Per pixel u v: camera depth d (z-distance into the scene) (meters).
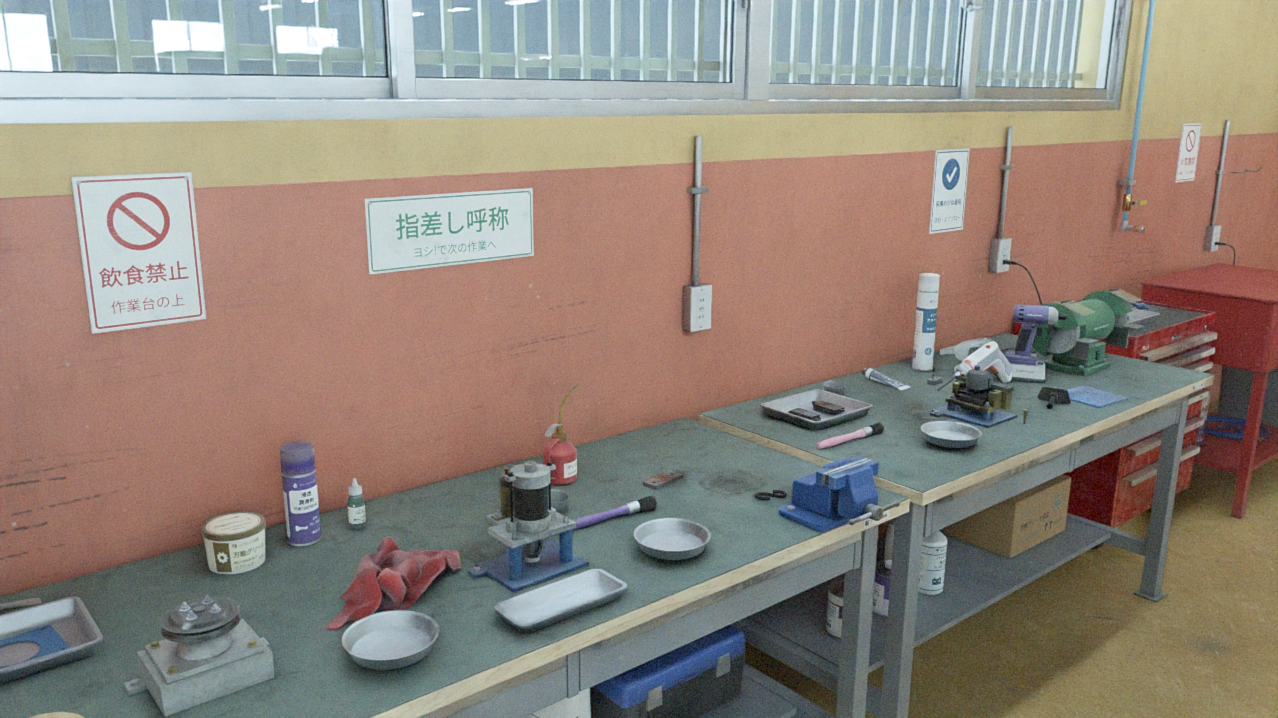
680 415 2.822
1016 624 3.294
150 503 1.943
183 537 1.997
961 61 3.439
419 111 2.154
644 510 2.172
